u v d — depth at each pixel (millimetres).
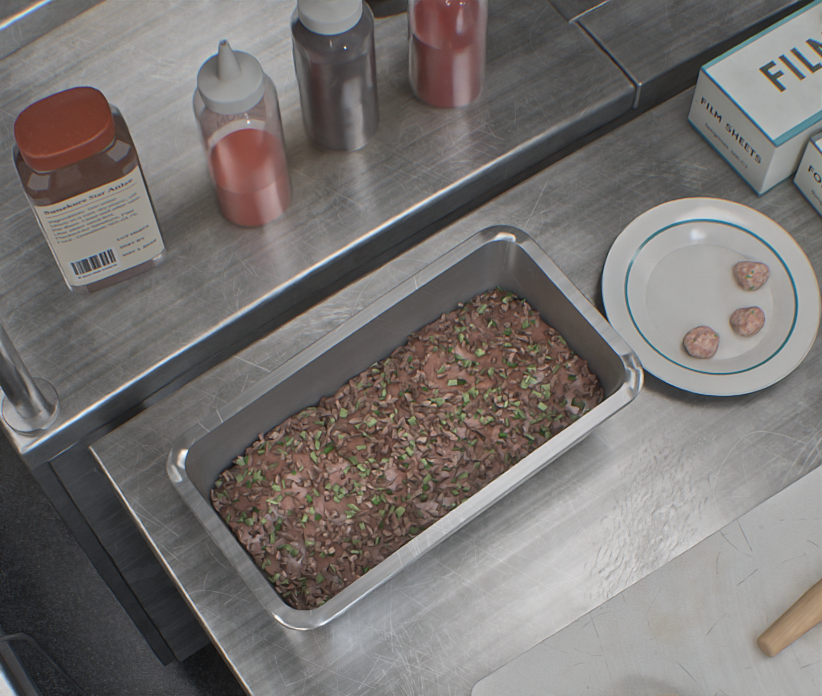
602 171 1272
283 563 1138
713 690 1139
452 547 1184
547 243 1254
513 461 1149
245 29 1317
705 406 1214
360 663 1161
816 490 1181
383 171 1274
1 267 1255
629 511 1191
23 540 2139
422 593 1175
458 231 1257
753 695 1138
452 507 1144
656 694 1139
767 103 1194
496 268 1177
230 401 1111
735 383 1198
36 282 1250
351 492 1144
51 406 1211
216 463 1146
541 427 1156
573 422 1155
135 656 2092
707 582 1162
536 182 1270
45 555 2132
